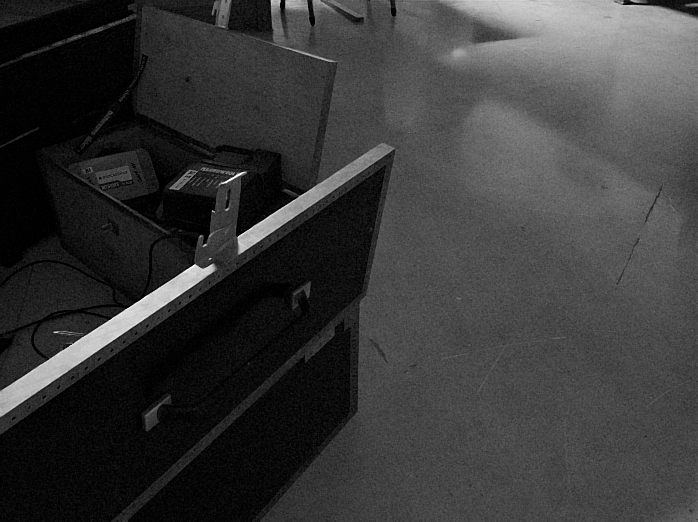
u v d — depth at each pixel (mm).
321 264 825
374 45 2982
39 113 1470
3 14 1448
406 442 1107
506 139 2135
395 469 1061
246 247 656
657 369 1256
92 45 1564
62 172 1385
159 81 1512
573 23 3318
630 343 1317
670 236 1652
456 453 1088
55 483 565
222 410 776
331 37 3083
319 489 1029
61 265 1528
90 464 596
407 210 1751
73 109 1559
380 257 1565
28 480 532
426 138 2137
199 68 1409
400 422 1143
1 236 1479
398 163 1984
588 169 1960
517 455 1086
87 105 1613
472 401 1185
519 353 1291
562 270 1526
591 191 1846
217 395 661
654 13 3495
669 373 1248
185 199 1121
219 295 652
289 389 928
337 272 881
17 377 1227
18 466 514
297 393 952
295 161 1271
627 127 2224
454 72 2681
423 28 3222
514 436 1119
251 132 1339
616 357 1283
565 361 1273
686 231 1672
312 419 1022
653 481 1046
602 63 2791
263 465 936
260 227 686
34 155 1462
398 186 1862
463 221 1706
